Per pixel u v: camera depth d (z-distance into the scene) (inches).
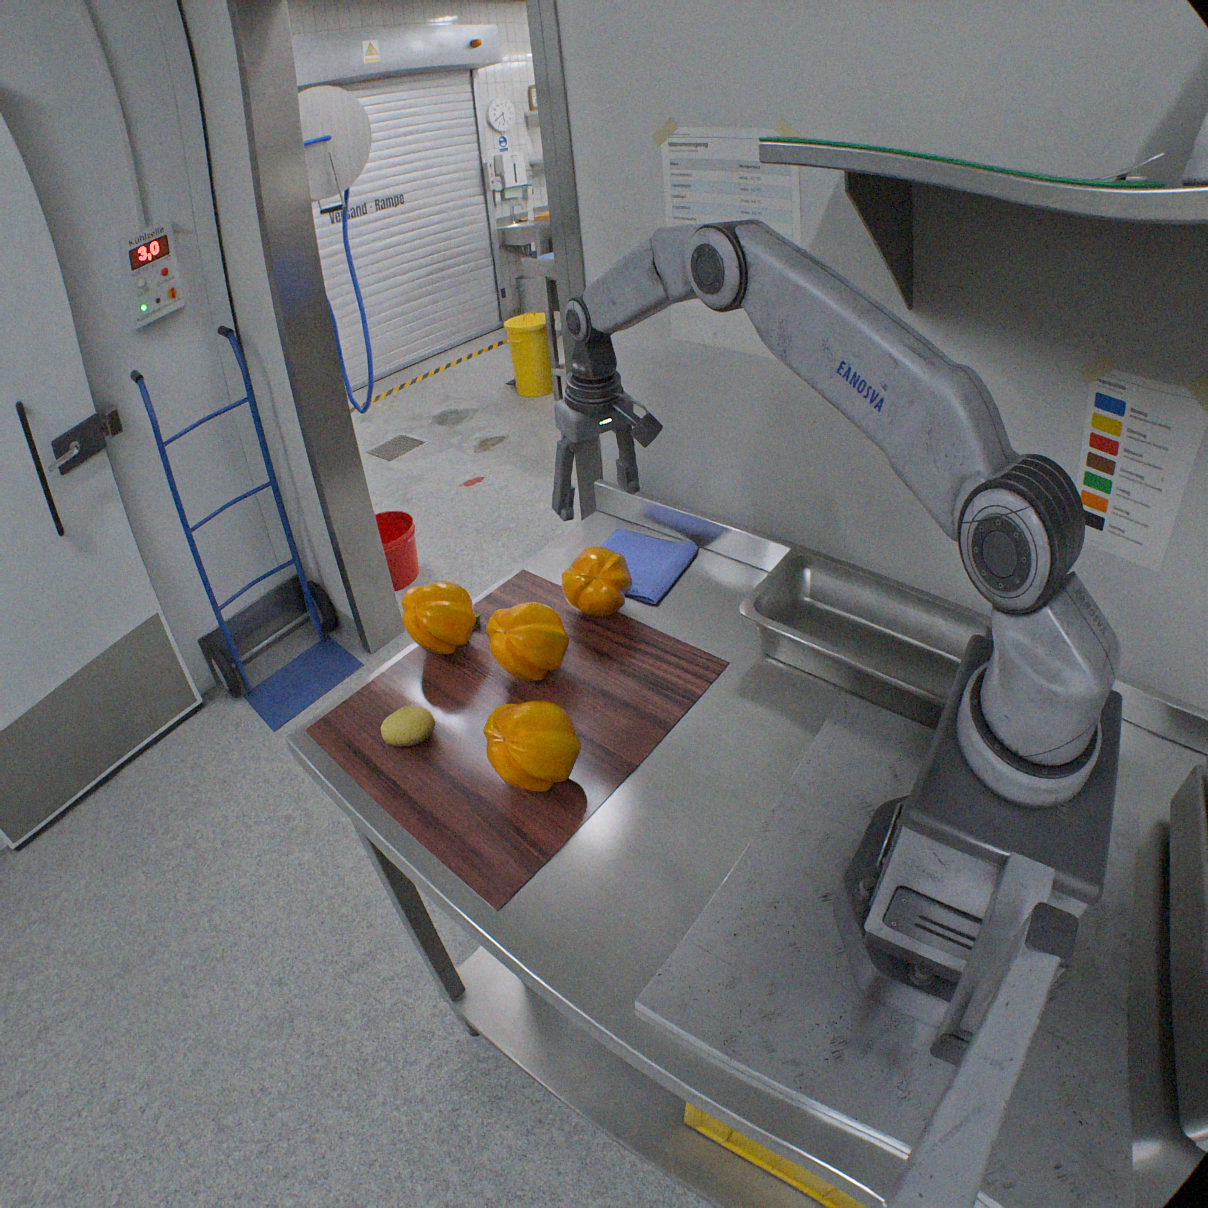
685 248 20.35
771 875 23.57
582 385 29.54
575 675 34.35
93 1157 39.66
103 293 62.73
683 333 37.61
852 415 17.26
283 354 73.75
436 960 43.74
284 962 57.55
